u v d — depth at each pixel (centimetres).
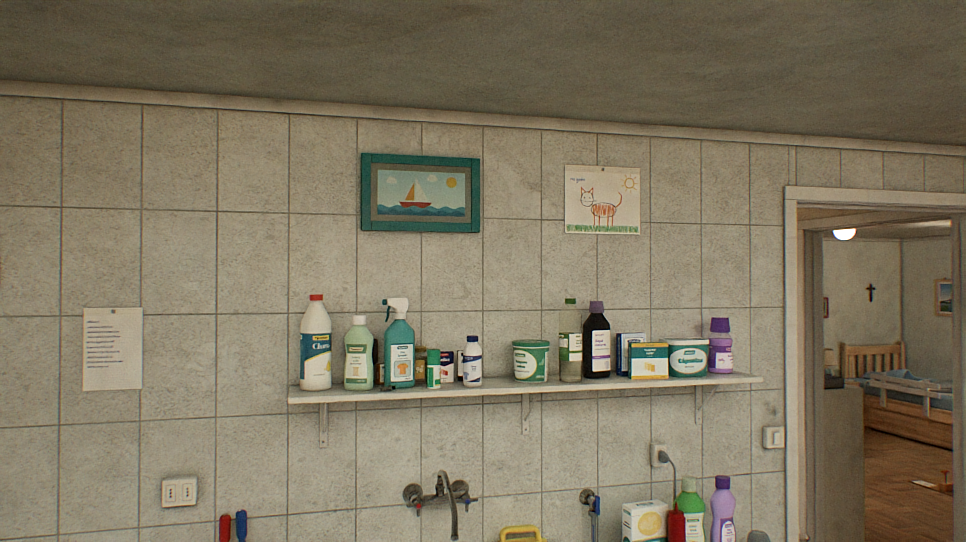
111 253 186.3
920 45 152.4
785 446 243.0
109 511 185.2
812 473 383.4
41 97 182.0
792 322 243.7
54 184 182.9
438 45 152.5
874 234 775.1
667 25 140.5
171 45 152.6
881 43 151.1
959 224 278.2
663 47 153.8
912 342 829.6
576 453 222.1
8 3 129.5
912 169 261.0
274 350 197.3
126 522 186.2
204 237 192.7
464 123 212.4
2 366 179.0
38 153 182.0
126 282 187.2
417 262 209.0
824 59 162.0
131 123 188.1
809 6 130.7
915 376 825.3
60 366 182.7
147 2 129.0
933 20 137.7
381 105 204.8
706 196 236.6
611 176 226.5
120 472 186.0
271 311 197.3
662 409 230.7
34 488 180.5
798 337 387.8
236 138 195.4
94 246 185.2
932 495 536.2
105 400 185.3
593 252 224.8
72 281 183.6
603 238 225.8
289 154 199.4
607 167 226.2
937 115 216.9
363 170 202.9
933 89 187.4
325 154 202.1
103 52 157.3
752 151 241.9
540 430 218.9
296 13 134.3
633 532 204.8
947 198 263.7
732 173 239.5
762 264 242.2
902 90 188.4
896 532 457.3
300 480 198.7
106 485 185.1
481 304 214.2
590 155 225.0
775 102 201.2
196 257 192.1
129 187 187.8
